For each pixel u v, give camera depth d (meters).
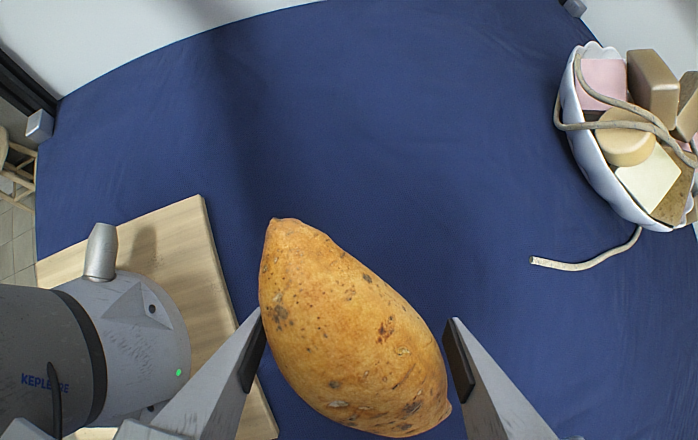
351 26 0.306
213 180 0.252
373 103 0.280
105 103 0.266
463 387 0.083
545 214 0.264
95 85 0.272
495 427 0.061
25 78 0.201
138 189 0.245
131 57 0.278
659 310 0.246
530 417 0.059
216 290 0.217
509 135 0.283
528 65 0.315
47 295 0.111
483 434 0.066
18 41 0.166
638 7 0.254
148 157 0.253
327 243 0.096
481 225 0.256
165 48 0.288
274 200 0.250
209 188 0.250
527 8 0.352
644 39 0.272
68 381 0.093
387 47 0.301
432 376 0.096
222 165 0.255
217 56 0.286
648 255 0.263
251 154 0.259
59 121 0.259
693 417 0.205
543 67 0.317
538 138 0.286
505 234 0.256
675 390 0.218
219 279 0.219
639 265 0.258
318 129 0.269
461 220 0.256
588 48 0.262
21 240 1.056
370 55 0.296
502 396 0.068
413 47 0.304
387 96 0.283
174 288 0.214
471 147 0.275
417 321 0.102
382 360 0.084
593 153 0.220
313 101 0.277
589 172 0.247
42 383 0.077
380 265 0.242
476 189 0.265
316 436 0.205
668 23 0.219
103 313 0.141
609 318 0.241
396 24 0.312
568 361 0.228
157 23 0.255
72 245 0.227
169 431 0.050
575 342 0.233
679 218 0.193
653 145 0.171
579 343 0.233
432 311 0.236
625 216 0.228
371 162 0.264
